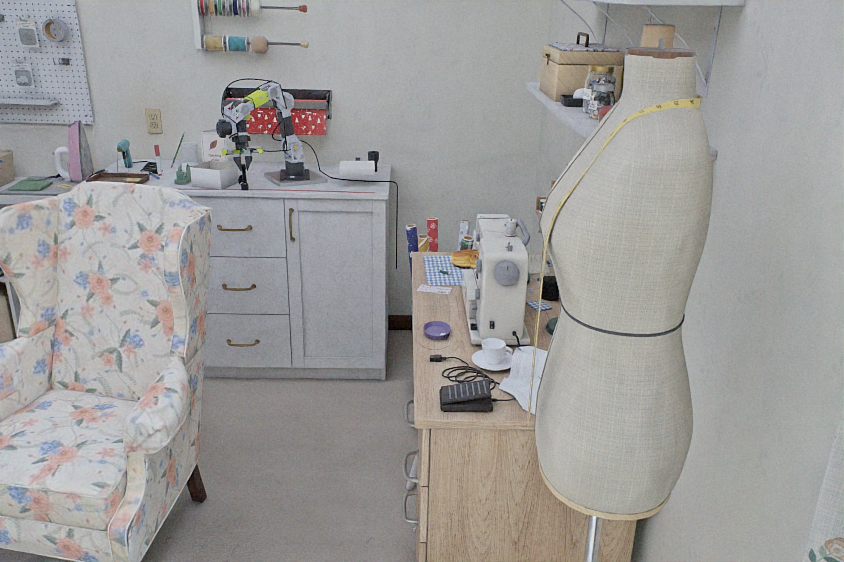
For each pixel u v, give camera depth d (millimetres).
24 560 2334
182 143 3471
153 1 3322
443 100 3500
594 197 1056
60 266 2456
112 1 3320
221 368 3402
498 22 3374
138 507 2034
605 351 1157
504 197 3682
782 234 1275
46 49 3372
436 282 2557
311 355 3357
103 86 3456
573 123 1850
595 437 1164
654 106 1062
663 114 1047
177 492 2337
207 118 3516
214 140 3411
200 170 3069
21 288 2344
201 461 2820
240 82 3456
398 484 2713
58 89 3437
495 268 2003
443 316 2299
